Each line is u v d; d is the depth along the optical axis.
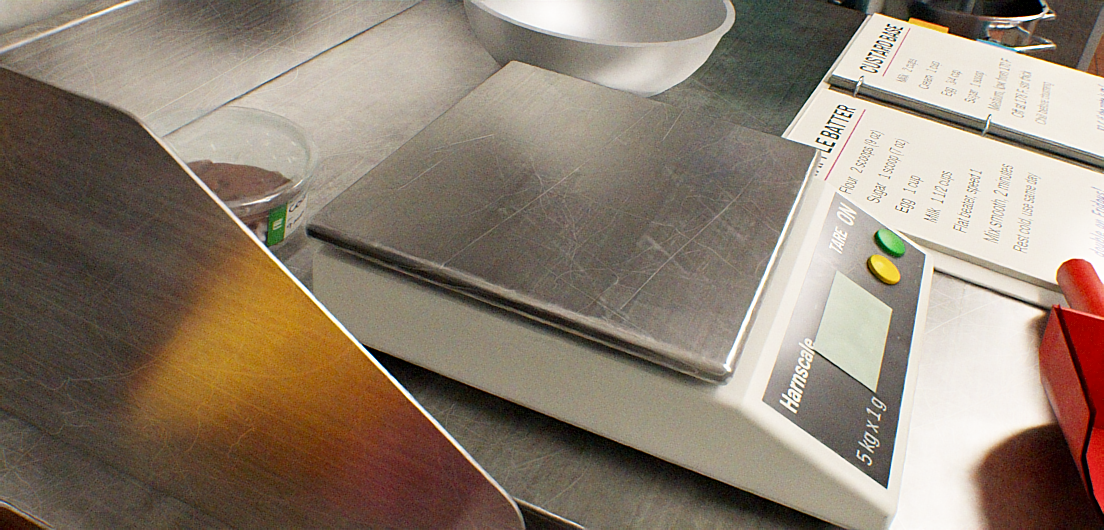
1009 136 0.822
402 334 0.477
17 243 0.418
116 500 0.454
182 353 0.404
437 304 0.459
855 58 0.902
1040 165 0.772
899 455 0.445
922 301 0.552
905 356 0.504
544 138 0.561
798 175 0.563
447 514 0.380
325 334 0.362
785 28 0.985
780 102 0.830
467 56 0.827
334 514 0.411
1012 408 0.530
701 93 0.825
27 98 0.371
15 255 0.423
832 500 0.425
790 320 0.479
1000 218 0.690
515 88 0.611
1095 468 0.474
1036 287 0.631
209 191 0.354
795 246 0.533
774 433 0.421
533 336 0.446
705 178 0.546
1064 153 0.808
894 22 1.004
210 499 0.447
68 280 0.414
